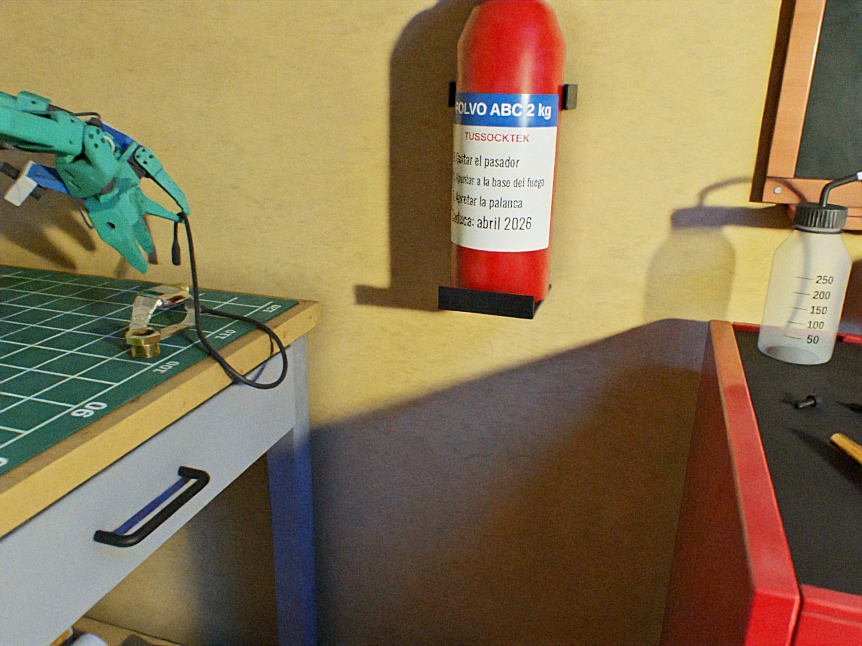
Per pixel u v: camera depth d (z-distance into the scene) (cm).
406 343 91.2
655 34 71.6
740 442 47.8
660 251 77.9
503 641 100.8
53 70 95.2
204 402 71.5
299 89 85.2
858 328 74.1
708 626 46.7
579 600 94.8
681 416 82.8
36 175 74.2
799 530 39.2
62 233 103.2
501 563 96.9
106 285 94.7
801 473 45.1
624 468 87.0
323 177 87.7
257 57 85.6
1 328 77.9
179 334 77.1
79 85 94.7
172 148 93.2
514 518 94.1
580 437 87.6
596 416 86.1
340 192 87.6
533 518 93.2
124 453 58.8
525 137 67.7
